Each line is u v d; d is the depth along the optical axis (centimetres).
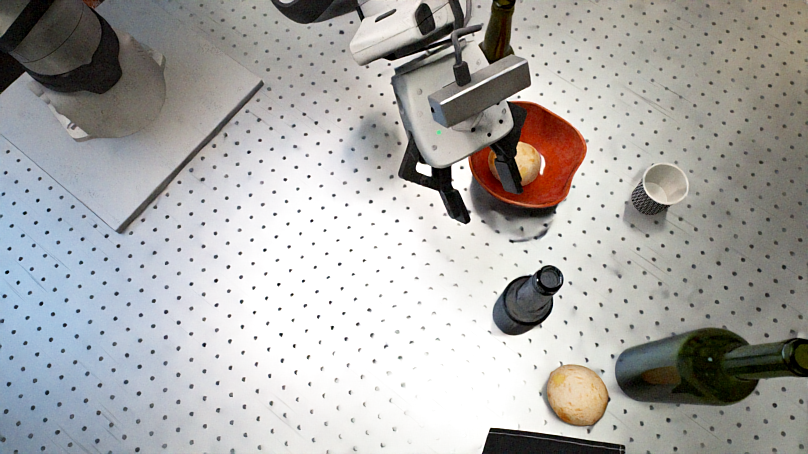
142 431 69.3
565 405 64.3
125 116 77.5
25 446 69.0
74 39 64.7
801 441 67.4
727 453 67.2
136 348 72.4
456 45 42.2
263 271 75.2
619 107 81.5
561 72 83.5
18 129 80.9
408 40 42.7
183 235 76.9
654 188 76.9
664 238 75.4
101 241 76.9
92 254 76.4
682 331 71.6
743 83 82.3
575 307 73.6
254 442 68.6
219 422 69.4
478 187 78.2
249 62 85.1
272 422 69.3
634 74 83.1
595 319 72.3
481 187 78.2
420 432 68.6
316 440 68.6
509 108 55.1
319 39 86.1
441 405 69.5
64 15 62.2
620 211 76.7
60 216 78.2
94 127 77.8
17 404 70.6
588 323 72.2
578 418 64.1
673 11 86.3
